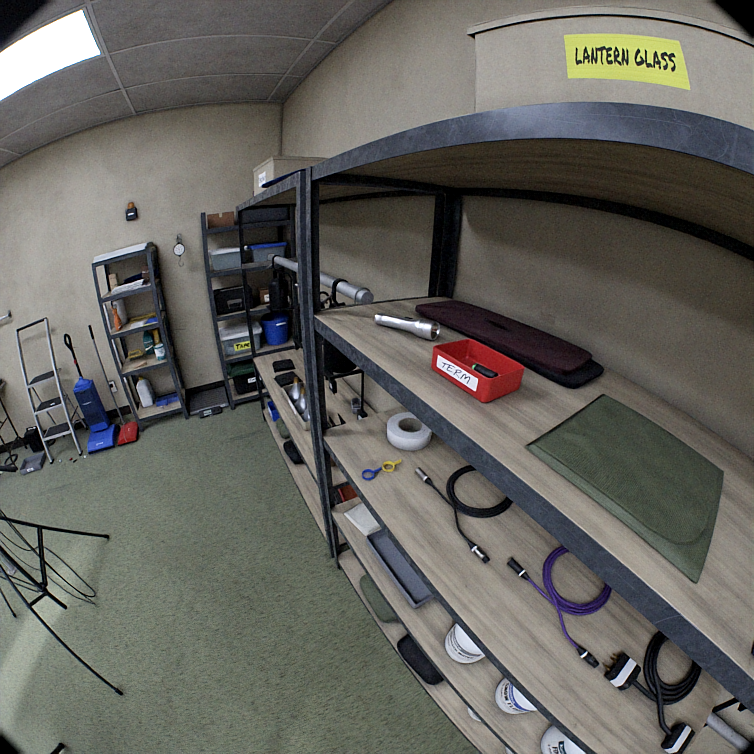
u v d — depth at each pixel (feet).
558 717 0.975
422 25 2.093
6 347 4.939
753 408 1.042
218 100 5.450
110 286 6.317
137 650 2.918
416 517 2.540
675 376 1.595
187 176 6.486
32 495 4.808
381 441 3.402
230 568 4.829
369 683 3.290
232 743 2.048
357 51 3.258
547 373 1.849
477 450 1.310
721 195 0.523
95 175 4.823
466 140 0.885
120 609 3.458
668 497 0.925
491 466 1.252
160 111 4.892
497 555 2.186
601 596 1.686
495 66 0.752
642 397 1.692
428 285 3.798
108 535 4.693
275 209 7.331
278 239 8.895
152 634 3.290
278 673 3.285
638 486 1.005
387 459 3.161
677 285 1.424
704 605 0.485
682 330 1.477
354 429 3.566
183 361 9.076
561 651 1.408
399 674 3.431
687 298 1.382
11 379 5.371
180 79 3.638
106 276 6.392
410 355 2.047
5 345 4.892
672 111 0.295
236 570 4.815
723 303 1.141
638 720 0.702
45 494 5.022
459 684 2.158
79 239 5.451
